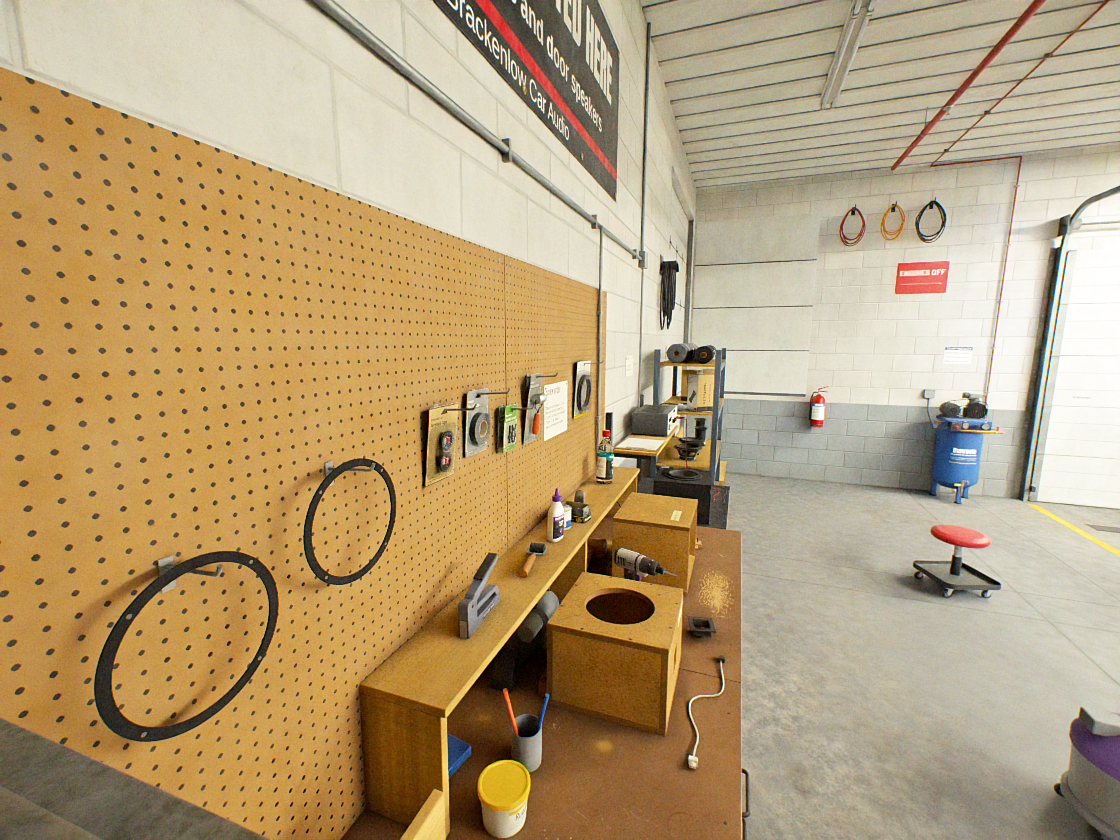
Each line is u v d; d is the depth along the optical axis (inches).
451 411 45.36
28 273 19.03
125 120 21.65
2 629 18.94
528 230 63.41
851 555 164.35
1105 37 129.19
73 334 20.35
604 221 96.37
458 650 41.18
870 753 85.81
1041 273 211.55
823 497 225.10
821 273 239.22
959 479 216.13
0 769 6.67
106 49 21.68
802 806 76.00
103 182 21.03
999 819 74.56
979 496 228.10
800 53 134.47
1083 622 126.66
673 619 49.40
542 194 67.02
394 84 38.62
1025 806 76.70
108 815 6.01
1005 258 214.26
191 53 24.84
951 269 221.76
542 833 36.93
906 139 191.65
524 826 37.45
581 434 86.91
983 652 113.92
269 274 28.39
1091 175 202.27
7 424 18.72
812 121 175.59
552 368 71.70
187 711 25.53
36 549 19.69
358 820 37.93
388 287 37.83
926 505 215.06
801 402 250.05
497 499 57.31
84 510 21.02
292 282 29.84
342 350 33.83
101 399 21.34
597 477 89.15
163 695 24.40
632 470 98.41
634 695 46.41
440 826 30.74
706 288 257.54
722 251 252.45
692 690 51.89
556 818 38.07
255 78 28.00
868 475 244.28
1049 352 211.10
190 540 25.12
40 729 20.17
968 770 82.80
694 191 244.68
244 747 28.68
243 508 27.69
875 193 227.51
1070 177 204.45
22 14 19.25
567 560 58.75
